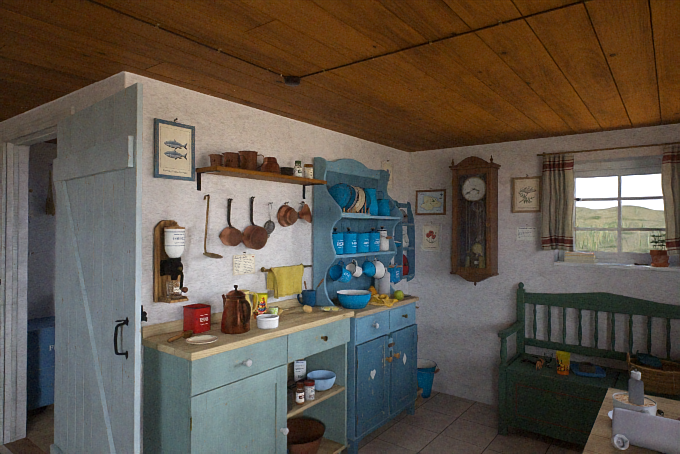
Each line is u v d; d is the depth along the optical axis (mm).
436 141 3275
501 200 3299
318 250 2720
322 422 2597
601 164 3041
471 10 1290
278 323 2173
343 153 3028
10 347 2703
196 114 2094
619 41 1498
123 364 1565
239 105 2303
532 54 1615
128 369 1537
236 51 1605
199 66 1761
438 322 3597
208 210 2113
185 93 2046
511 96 2137
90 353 1734
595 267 2909
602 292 2862
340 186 2758
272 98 2198
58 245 2076
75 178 1901
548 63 1703
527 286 3182
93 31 1448
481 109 2377
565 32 1431
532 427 2724
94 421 1748
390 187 3511
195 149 2090
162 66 1764
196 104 2094
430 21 1362
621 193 3017
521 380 2765
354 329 2551
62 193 1985
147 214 1899
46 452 2585
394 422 3012
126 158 1515
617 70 1774
